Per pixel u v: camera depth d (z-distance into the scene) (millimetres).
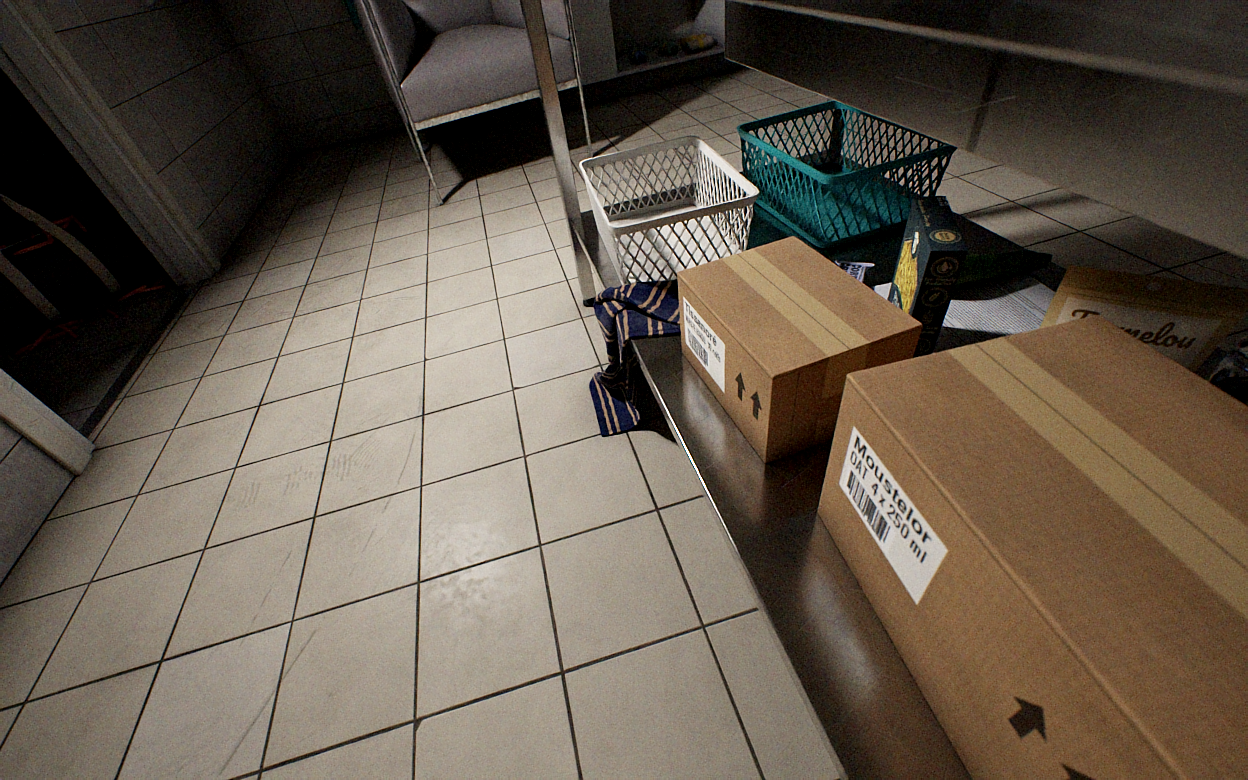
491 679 719
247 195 2320
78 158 1577
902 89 431
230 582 903
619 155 1082
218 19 2521
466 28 1988
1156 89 270
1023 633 298
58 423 1173
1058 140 324
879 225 969
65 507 1108
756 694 657
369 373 1297
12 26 1371
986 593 321
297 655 788
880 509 426
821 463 608
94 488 1139
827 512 536
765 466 617
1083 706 268
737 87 2629
